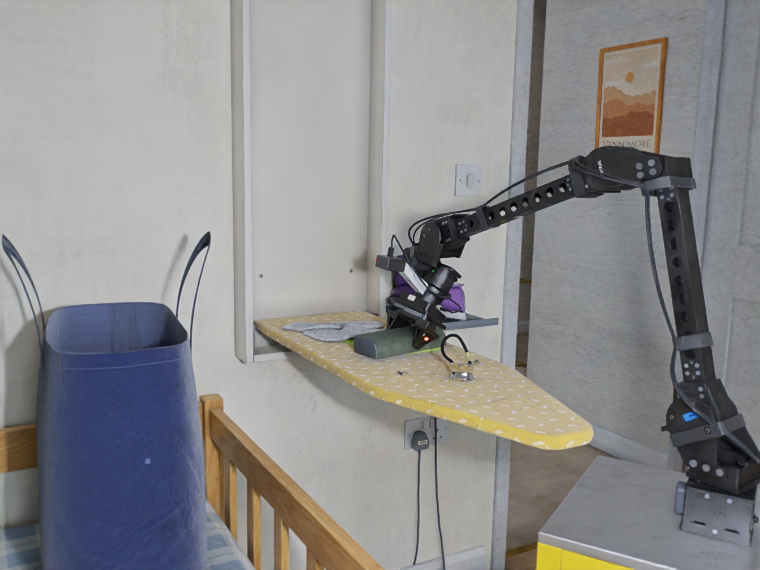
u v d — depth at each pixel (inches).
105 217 60.76
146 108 61.04
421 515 82.07
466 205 78.63
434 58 73.92
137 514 45.18
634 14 117.13
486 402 44.38
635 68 116.96
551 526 40.49
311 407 73.06
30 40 56.12
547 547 39.67
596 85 125.10
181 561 47.13
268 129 66.02
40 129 57.39
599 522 41.07
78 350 56.99
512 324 83.68
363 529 78.45
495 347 83.65
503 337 83.47
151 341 59.02
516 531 98.77
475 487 85.40
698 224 101.90
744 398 96.57
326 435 74.41
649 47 114.27
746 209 94.63
